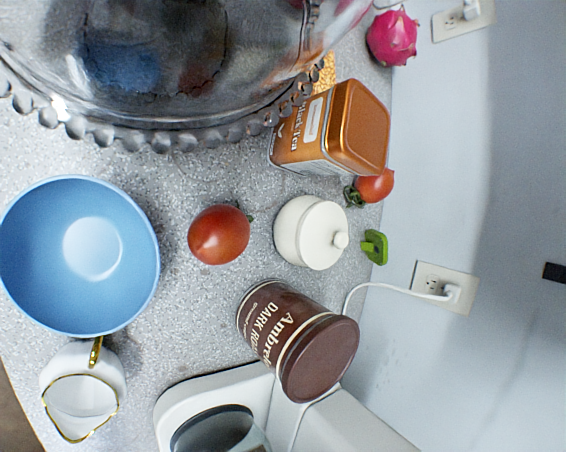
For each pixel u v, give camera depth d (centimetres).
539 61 15.7
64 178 11.0
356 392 44.7
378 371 40.5
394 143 38.6
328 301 37.4
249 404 27.1
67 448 17.4
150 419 23.5
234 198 24.4
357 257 39.4
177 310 23.3
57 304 13.7
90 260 16.8
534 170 18.9
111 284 17.6
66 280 15.3
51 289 13.8
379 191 29.9
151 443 24.1
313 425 20.7
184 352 24.7
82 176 11.6
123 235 18.0
